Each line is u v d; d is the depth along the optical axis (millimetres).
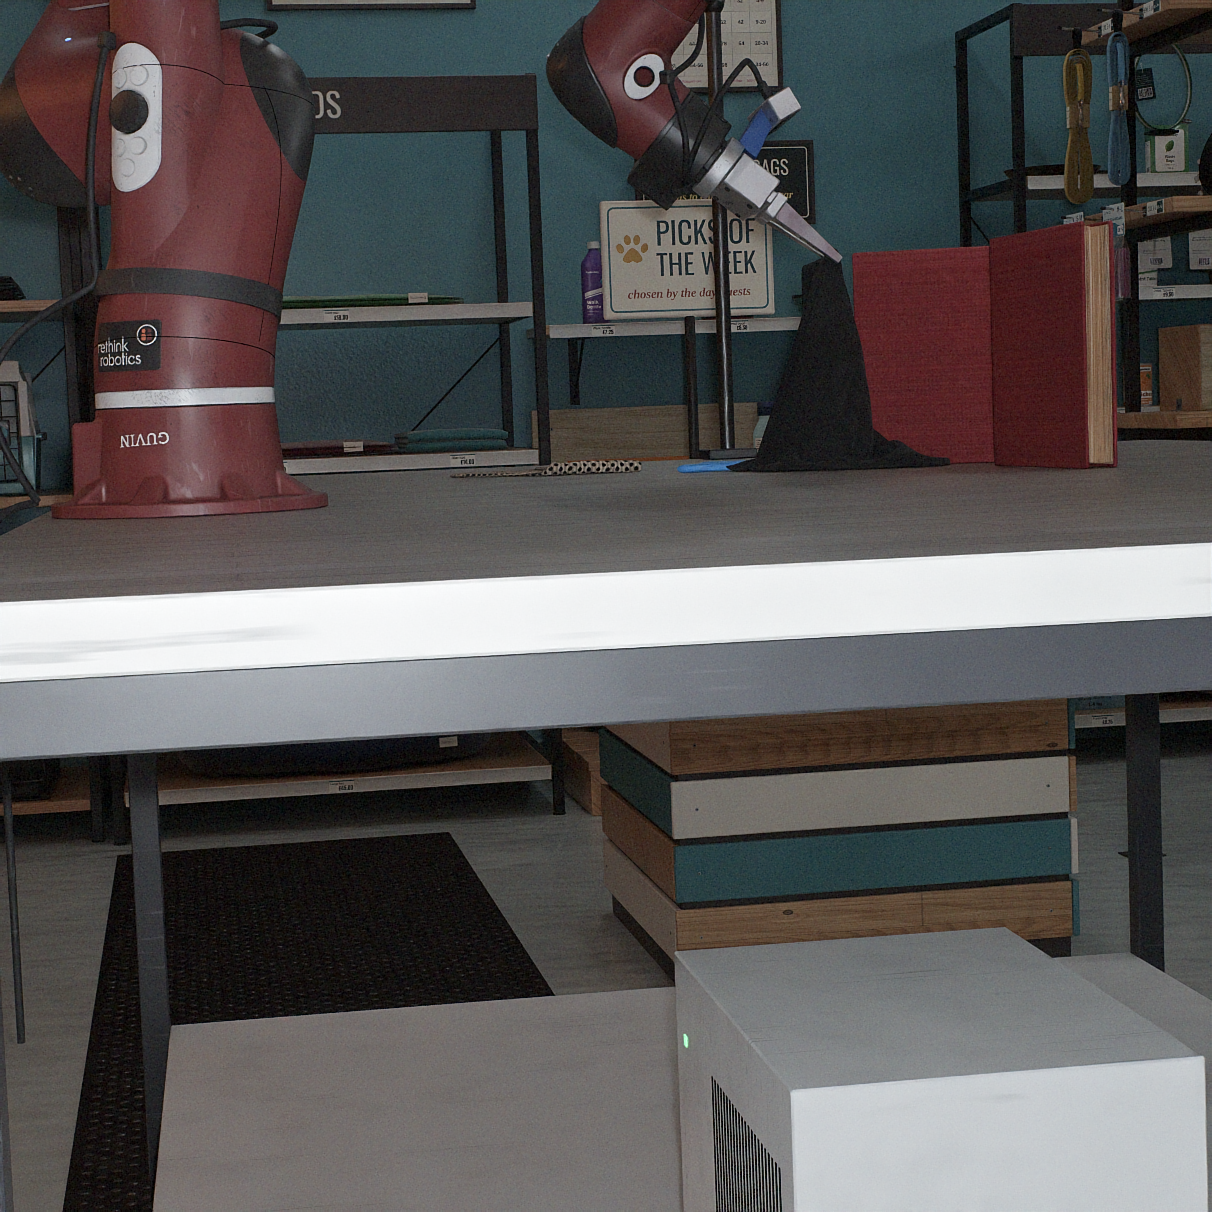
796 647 1004
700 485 1969
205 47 1771
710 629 987
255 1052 2716
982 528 1187
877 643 1009
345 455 5524
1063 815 3906
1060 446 2050
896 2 6237
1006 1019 1591
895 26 6241
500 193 6042
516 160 6093
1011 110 5855
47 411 5934
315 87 5324
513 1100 2488
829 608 994
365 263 6045
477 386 6118
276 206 1786
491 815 5590
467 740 5613
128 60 1760
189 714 966
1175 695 6285
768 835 3820
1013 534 1127
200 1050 2735
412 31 6023
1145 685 1029
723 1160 1669
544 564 1040
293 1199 2201
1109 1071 1477
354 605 963
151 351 1749
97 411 1793
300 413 6044
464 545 1214
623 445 6158
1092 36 4598
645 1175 2229
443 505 1753
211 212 1759
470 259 6091
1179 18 4362
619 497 1776
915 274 2290
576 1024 2784
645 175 2265
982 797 3866
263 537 1377
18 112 1898
